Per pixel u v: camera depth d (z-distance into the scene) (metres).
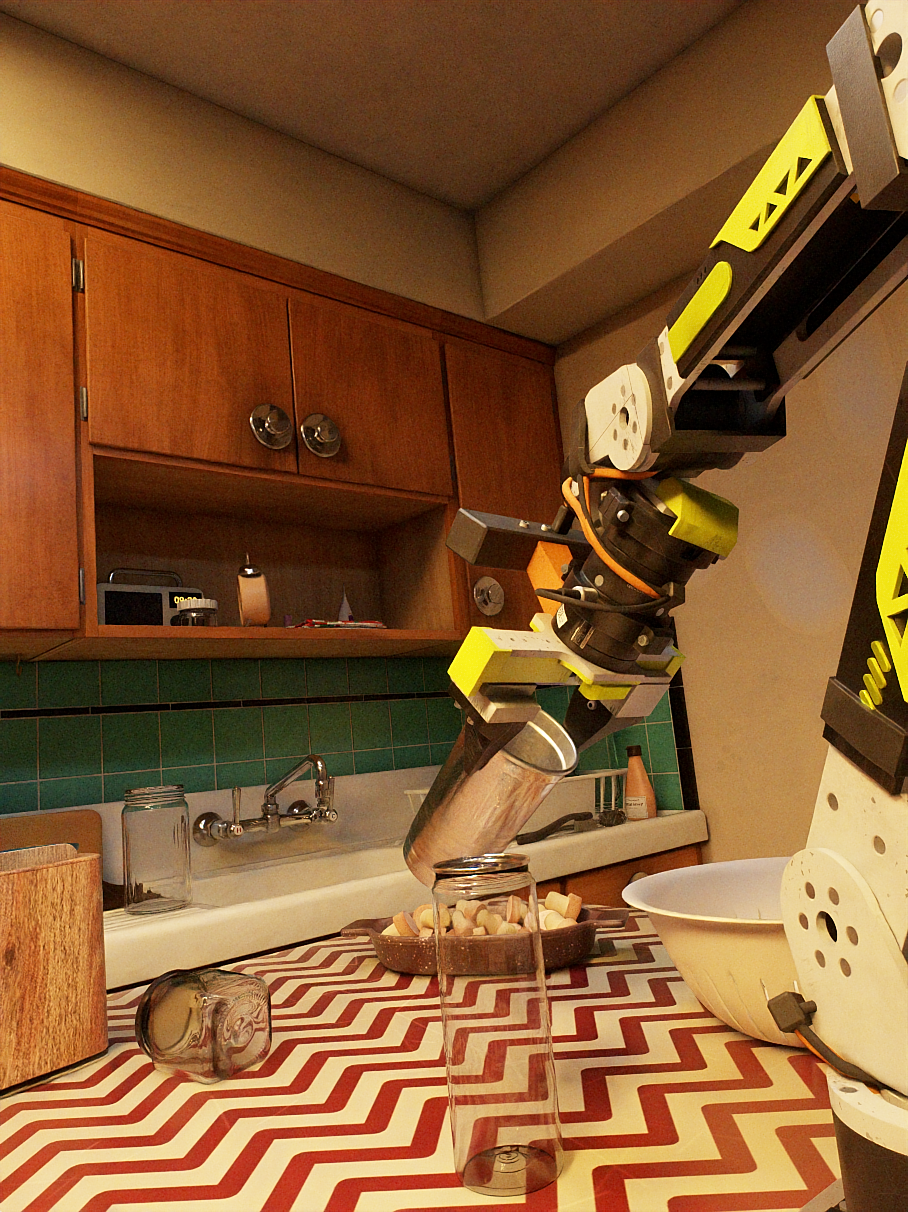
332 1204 0.440
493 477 1.987
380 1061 0.635
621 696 0.523
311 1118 0.546
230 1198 0.455
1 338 1.339
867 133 0.271
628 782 1.841
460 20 1.529
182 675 1.740
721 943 0.560
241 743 1.795
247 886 1.639
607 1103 0.528
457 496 1.917
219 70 1.590
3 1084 0.632
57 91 1.463
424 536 1.971
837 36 0.282
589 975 0.807
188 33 1.503
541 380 2.161
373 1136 0.513
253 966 0.966
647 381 0.434
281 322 1.685
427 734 2.110
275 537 1.938
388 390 1.830
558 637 0.514
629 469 0.456
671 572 0.481
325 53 1.574
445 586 1.908
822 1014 0.320
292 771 1.626
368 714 2.010
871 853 0.297
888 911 0.290
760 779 1.742
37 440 1.346
